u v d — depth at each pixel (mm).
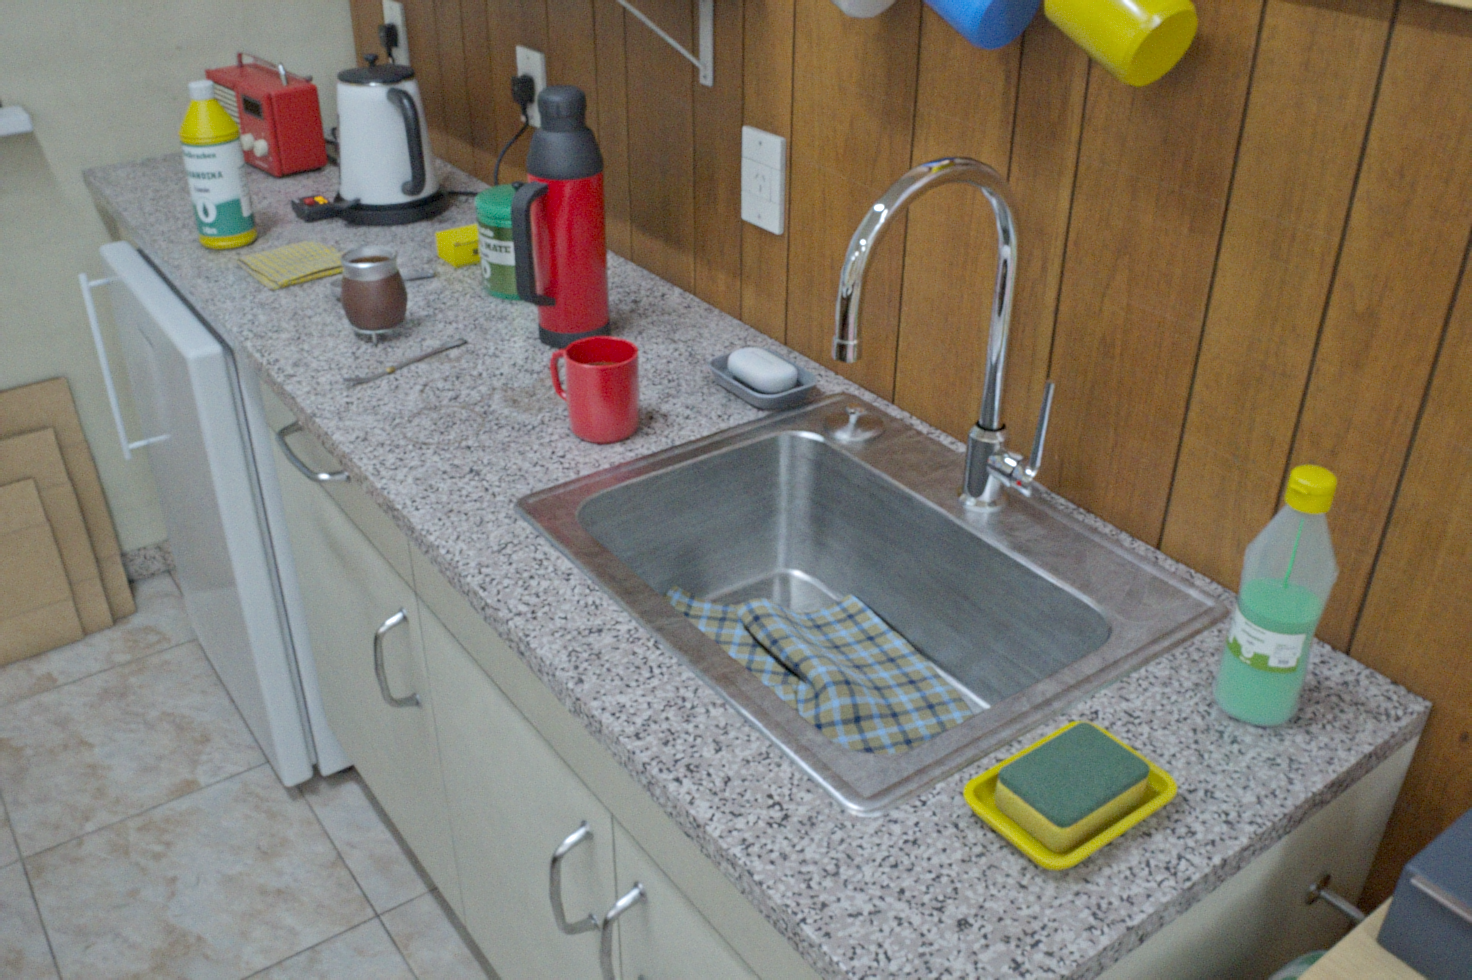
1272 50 968
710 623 1383
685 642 1077
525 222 1475
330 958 1859
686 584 1405
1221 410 1107
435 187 2037
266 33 2393
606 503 1301
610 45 1736
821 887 851
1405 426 971
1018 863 871
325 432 1406
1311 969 828
